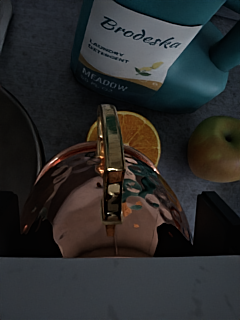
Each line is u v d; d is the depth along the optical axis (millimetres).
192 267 76
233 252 110
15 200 142
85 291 64
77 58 307
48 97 346
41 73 349
